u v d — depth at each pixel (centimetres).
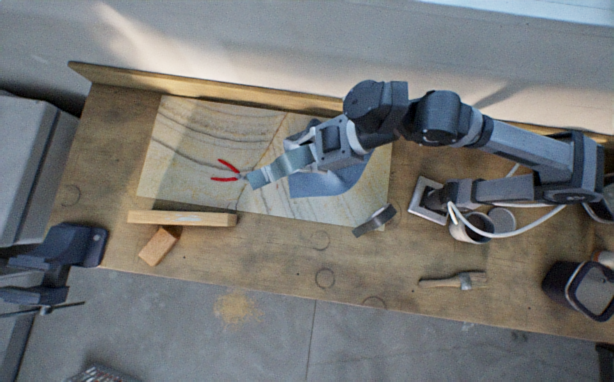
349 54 56.3
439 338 155.3
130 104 83.0
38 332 153.6
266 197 78.1
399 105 28.4
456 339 155.4
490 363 153.3
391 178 79.8
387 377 151.4
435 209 76.5
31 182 86.8
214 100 83.6
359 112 30.7
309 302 158.1
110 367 150.8
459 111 29.6
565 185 32.7
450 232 77.0
